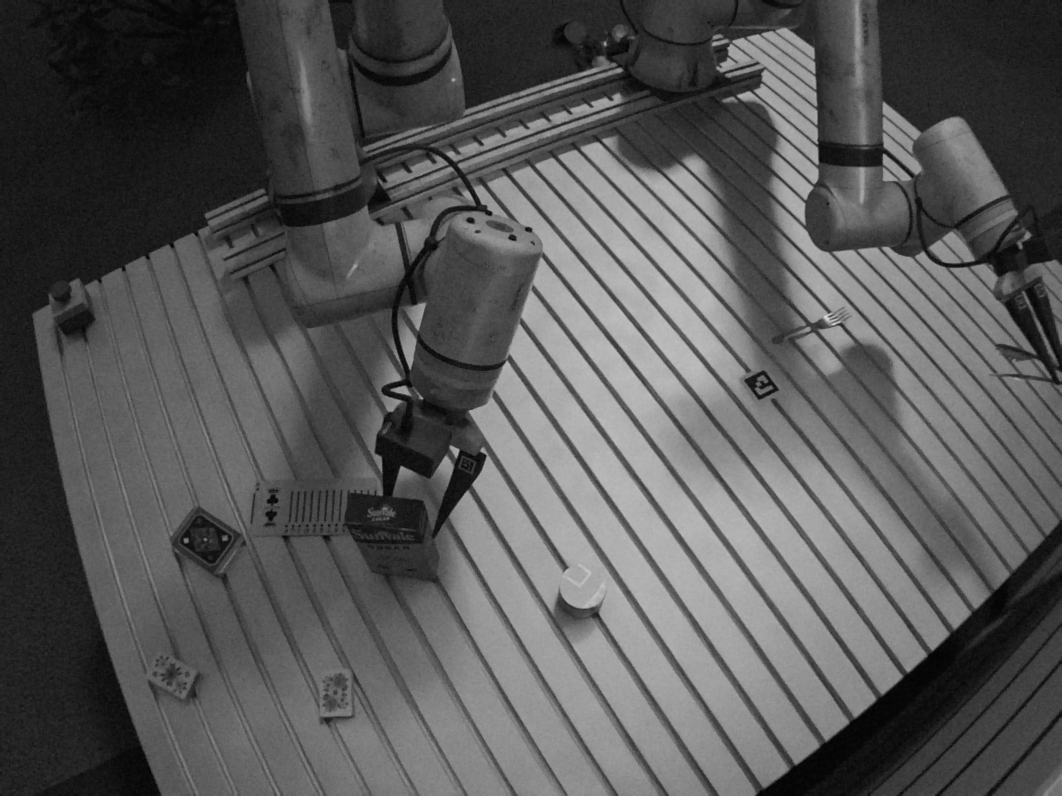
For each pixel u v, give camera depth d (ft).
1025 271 2.918
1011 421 3.701
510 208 4.500
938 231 3.267
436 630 3.169
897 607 3.186
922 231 3.197
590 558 3.341
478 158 4.556
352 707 2.959
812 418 3.714
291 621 3.180
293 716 2.955
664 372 3.866
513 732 2.934
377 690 3.025
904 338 3.989
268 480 3.543
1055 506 3.402
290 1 2.202
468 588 3.270
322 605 3.223
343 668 3.033
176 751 2.860
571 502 3.487
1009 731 2.640
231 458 3.610
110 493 3.499
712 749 2.875
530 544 3.379
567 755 2.880
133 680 3.002
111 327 4.113
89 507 3.455
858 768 4.314
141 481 3.538
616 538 3.391
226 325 4.051
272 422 3.765
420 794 2.793
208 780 2.784
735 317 4.095
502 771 2.850
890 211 3.226
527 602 3.236
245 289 4.188
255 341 3.989
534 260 2.440
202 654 3.085
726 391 3.850
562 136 4.735
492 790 2.804
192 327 4.049
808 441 3.657
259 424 3.713
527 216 4.463
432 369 2.590
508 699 3.012
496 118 4.889
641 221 4.442
